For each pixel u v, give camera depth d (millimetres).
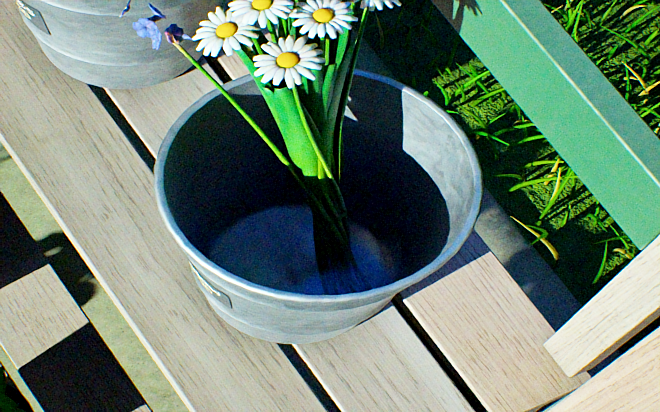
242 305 994
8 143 1175
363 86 971
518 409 1120
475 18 915
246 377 1113
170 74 1188
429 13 1649
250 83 956
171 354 1116
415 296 1149
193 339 1122
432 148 986
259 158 1065
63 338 1420
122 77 1166
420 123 977
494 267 1164
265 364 1119
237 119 994
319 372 1119
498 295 1155
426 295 1150
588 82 855
